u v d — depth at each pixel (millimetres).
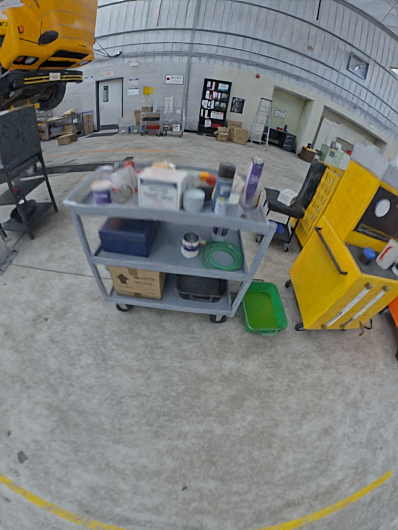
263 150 5636
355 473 627
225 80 4600
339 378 1171
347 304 1040
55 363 1018
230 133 5758
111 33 2852
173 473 723
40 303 1275
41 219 1971
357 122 4757
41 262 1541
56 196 2360
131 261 910
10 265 1449
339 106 4513
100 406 918
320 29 2232
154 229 1015
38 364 976
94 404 917
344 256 968
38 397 835
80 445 724
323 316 1151
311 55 3266
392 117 3924
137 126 5636
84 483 562
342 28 1806
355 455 733
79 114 5135
